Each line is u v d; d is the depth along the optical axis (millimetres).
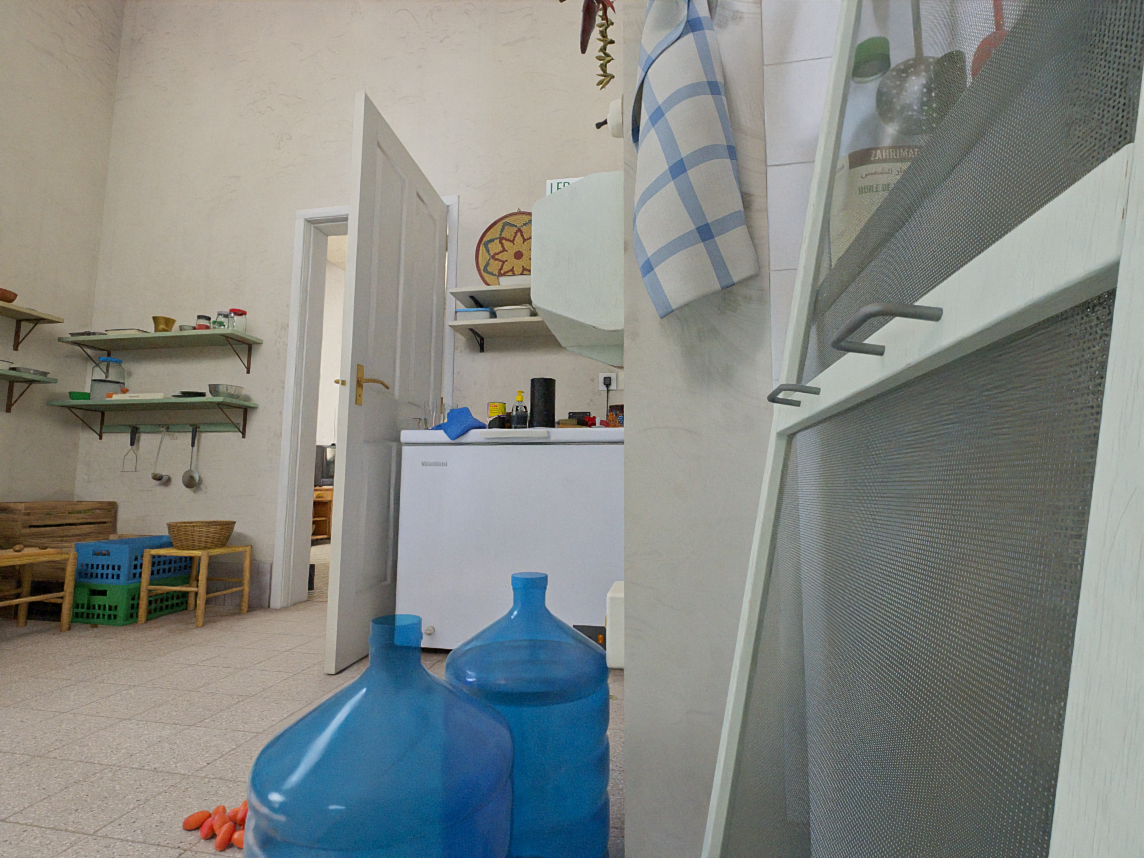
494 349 2713
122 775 1171
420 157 2906
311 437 3023
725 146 691
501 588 1975
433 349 2648
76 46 3128
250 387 2951
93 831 982
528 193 2767
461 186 2842
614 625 821
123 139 3300
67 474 3059
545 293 818
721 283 663
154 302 3129
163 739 1339
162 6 3353
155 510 2981
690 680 701
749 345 732
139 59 3343
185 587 2439
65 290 3058
